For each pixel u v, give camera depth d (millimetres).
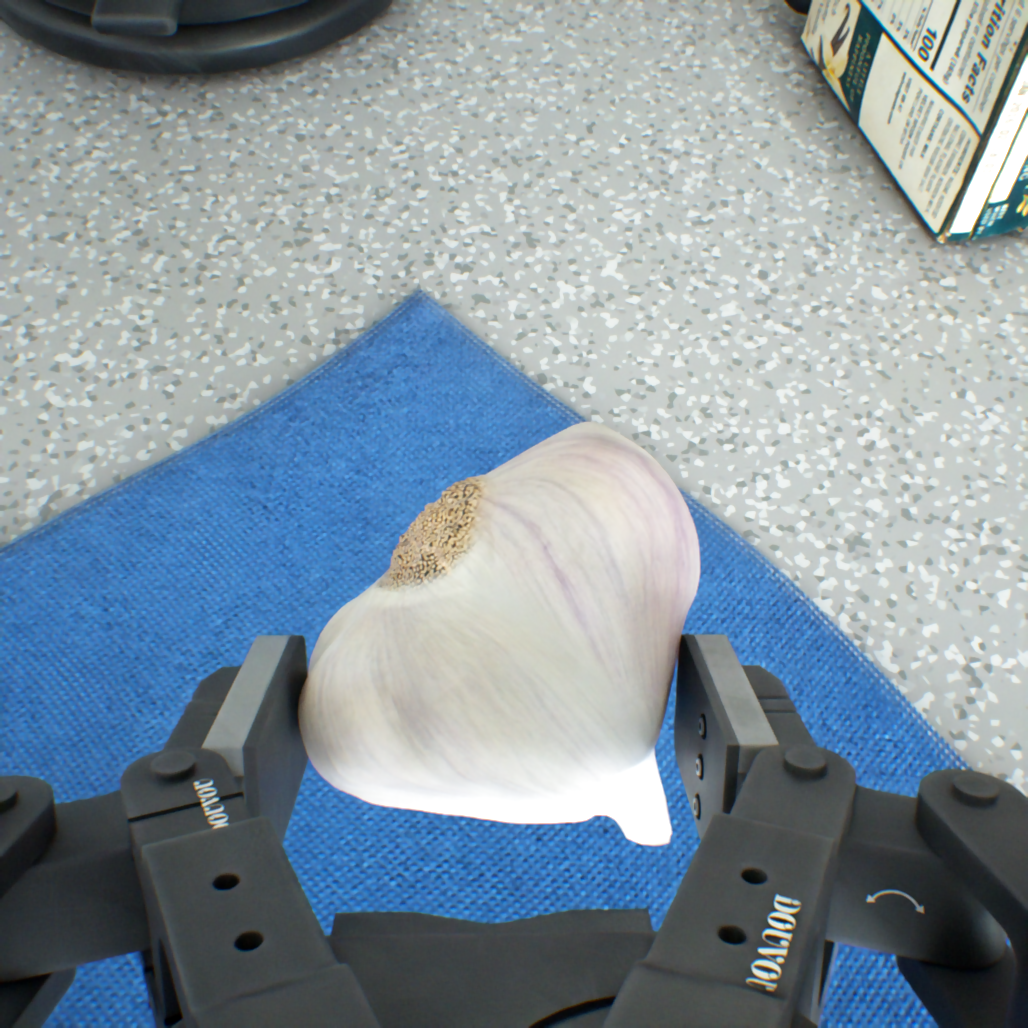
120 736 245
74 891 123
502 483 166
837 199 356
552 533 154
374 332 312
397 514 281
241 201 342
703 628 266
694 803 159
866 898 128
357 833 236
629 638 154
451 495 167
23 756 242
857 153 369
